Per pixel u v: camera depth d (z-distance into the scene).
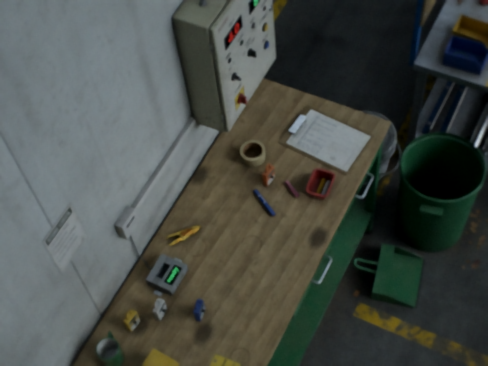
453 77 3.512
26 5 1.915
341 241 3.765
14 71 1.964
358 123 3.309
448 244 3.893
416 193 3.533
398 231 4.004
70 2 2.072
